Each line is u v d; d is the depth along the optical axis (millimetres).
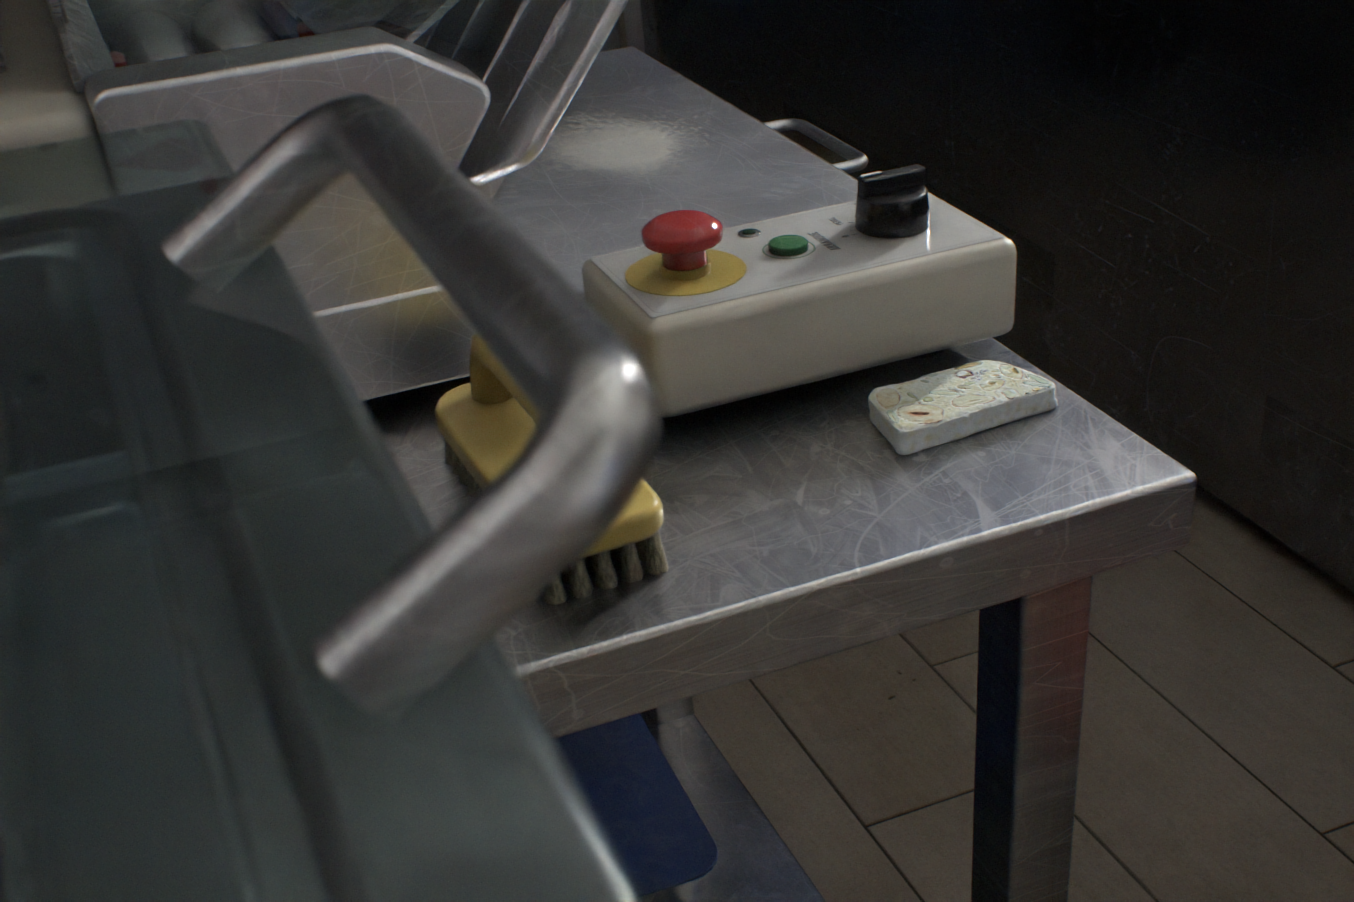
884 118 2664
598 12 727
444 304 801
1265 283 1891
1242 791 1665
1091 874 1578
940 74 2453
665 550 692
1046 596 761
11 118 696
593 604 660
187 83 703
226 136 721
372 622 197
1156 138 2004
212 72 707
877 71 2640
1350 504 1863
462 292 239
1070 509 697
